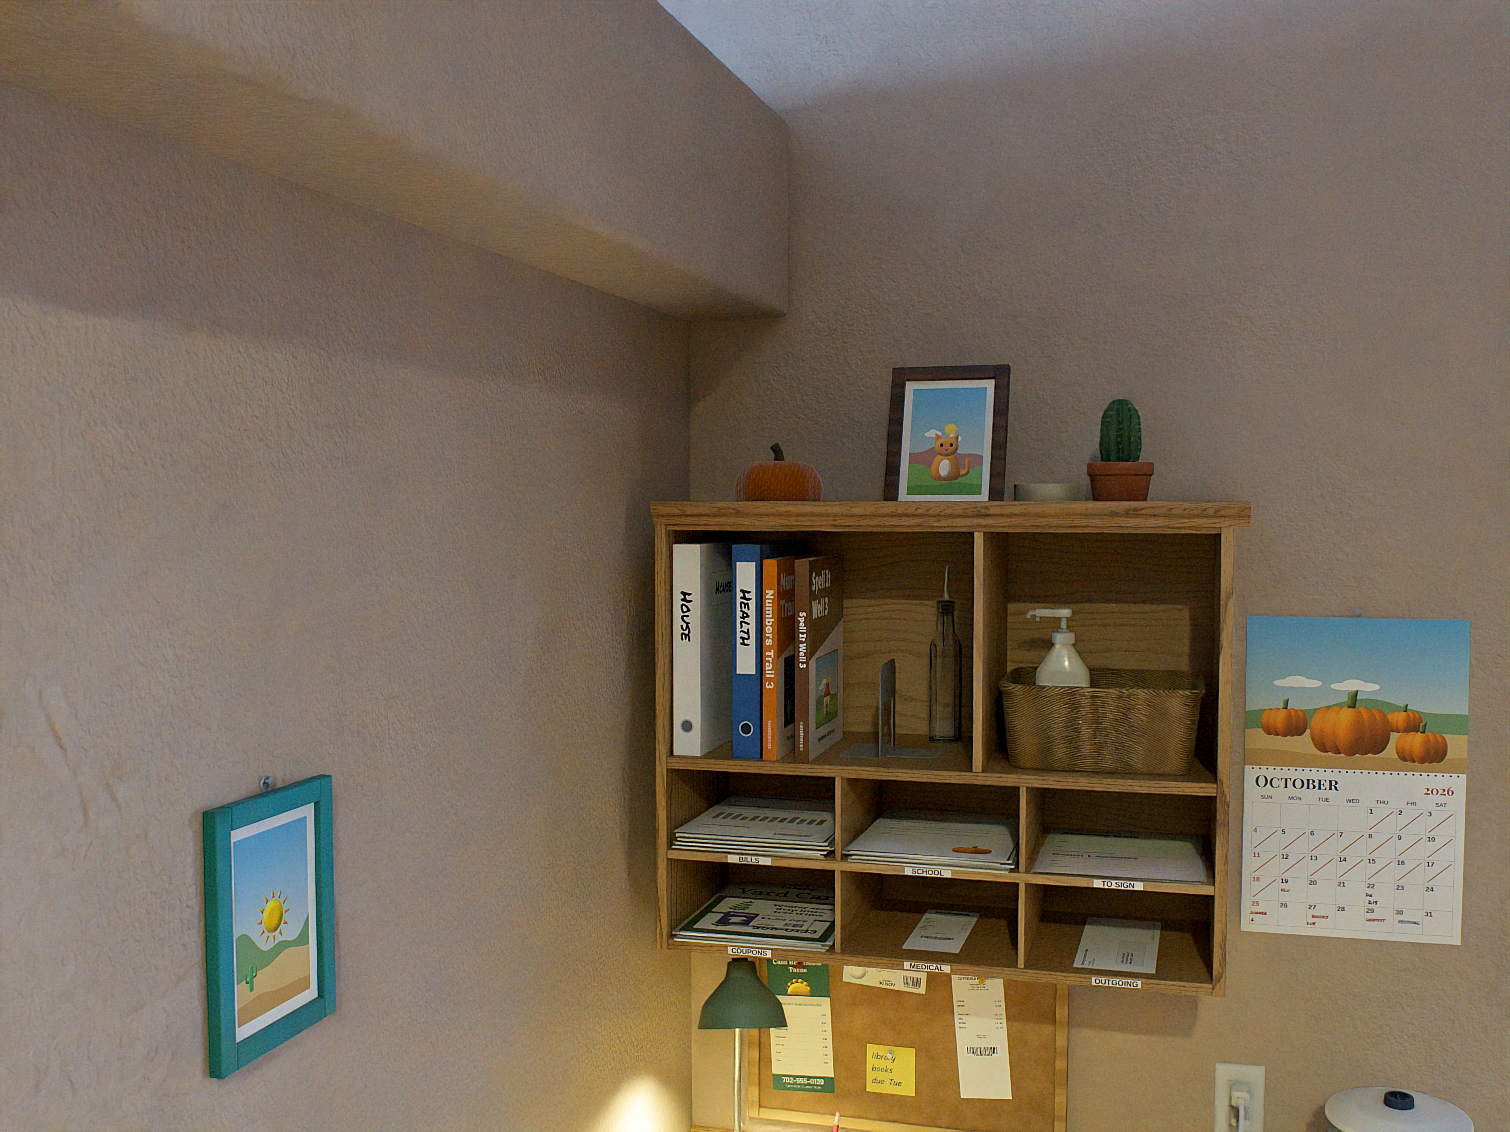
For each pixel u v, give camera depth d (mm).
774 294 2178
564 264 1741
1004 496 2190
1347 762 2067
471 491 1609
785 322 2271
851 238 2237
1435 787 2036
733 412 2301
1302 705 2081
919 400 2102
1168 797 2135
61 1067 1014
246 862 1211
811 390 2265
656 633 2034
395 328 1447
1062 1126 2191
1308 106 2046
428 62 1169
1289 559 2082
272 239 1247
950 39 2181
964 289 2193
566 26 1431
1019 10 2151
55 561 1007
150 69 932
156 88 976
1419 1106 1928
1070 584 2161
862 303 2237
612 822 2024
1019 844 1914
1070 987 2195
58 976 1011
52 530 1004
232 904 1180
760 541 2290
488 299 1642
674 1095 2289
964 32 2175
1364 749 2060
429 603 1522
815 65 2240
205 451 1165
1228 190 2082
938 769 1942
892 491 2080
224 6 916
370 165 1214
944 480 2065
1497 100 1978
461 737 1593
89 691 1041
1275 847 2100
